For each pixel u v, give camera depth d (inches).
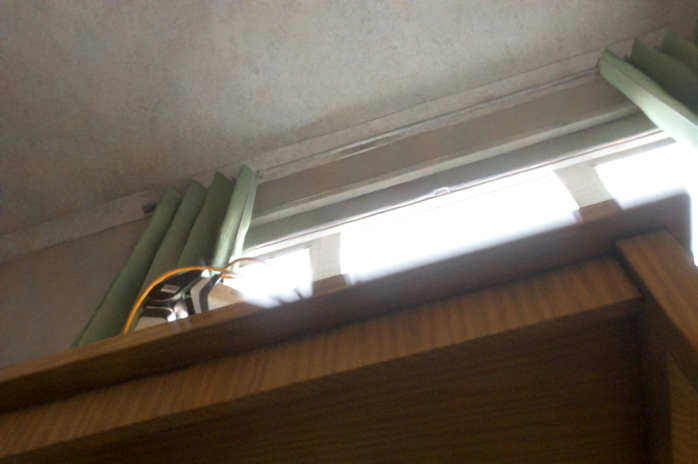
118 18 88.41
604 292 21.54
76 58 91.34
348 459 29.32
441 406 27.50
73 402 26.15
